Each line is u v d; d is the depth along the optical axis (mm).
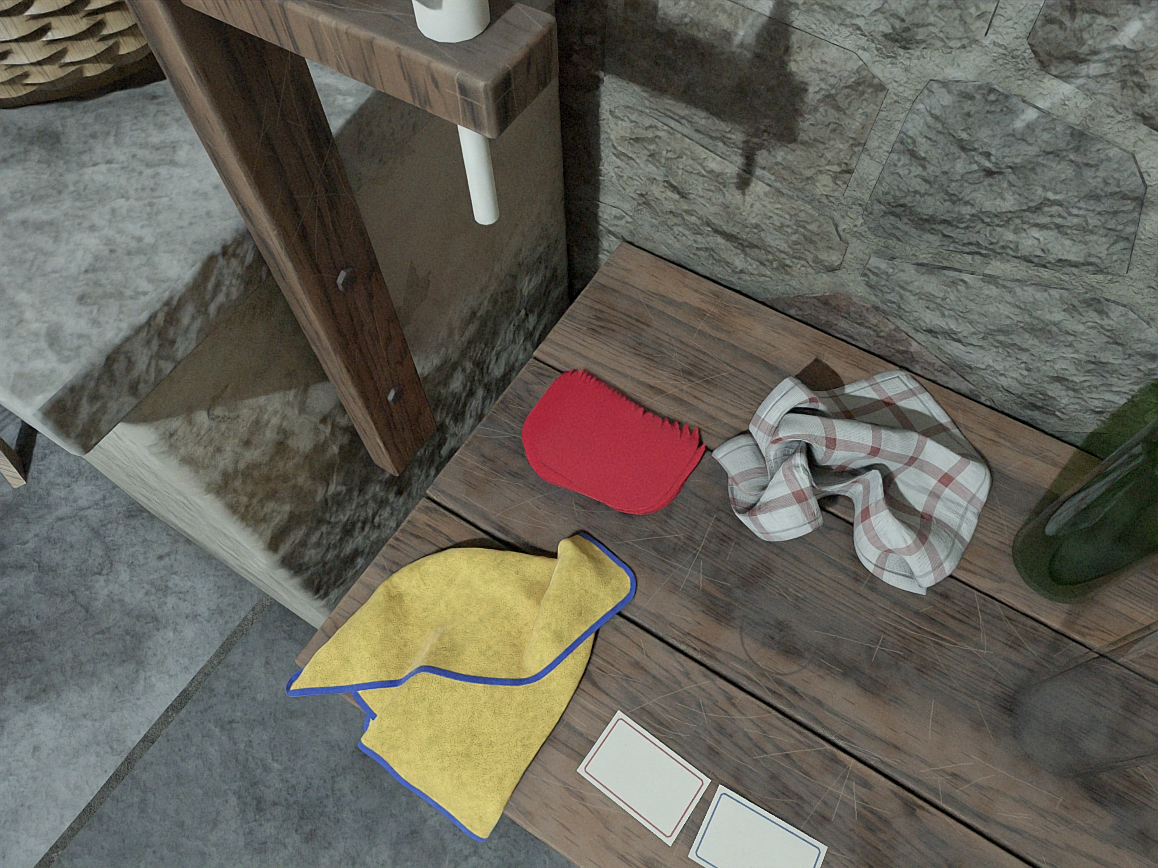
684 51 646
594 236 902
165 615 1148
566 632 640
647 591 675
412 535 706
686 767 607
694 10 613
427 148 606
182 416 516
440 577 672
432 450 863
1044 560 679
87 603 1160
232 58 365
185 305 449
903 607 663
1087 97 510
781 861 575
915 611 661
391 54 281
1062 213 574
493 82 269
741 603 668
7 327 424
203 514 657
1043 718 618
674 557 689
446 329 764
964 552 684
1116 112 508
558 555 685
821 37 578
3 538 1212
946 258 664
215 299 466
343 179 467
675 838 586
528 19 282
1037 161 555
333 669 641
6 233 457
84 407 423
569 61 723
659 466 719
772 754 612
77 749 1062
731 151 701
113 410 440
